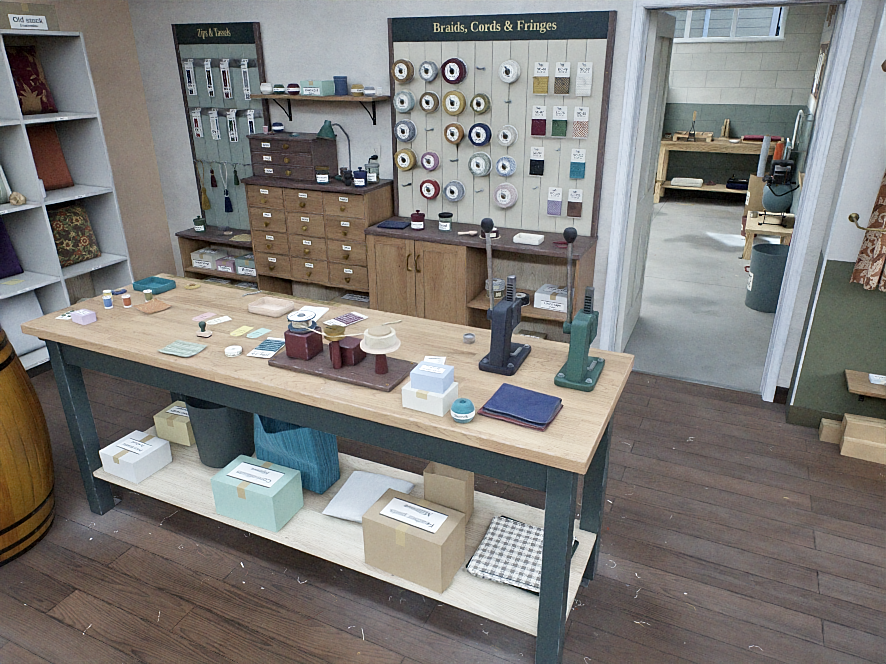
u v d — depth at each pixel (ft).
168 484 8.613
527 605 6.691
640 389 12.483
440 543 6.603
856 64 9.739
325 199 13.217
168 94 15.559
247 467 8.060
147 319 8.110
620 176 11.728
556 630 6.235
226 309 8.416
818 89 21.259
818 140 10.255
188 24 14.404
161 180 16.669
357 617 7.465
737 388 12.486
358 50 13.064
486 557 7.232
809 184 10.518
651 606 7.595
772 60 25.977
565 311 12.074
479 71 11.962
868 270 9.542
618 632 7.257
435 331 7.710
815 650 7.041
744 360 13.638
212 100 14.886
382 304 13.335
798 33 25.312
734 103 27.064
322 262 13.832
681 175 28.927
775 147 24.229
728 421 11.387
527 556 7.245
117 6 14.875
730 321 15.620
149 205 16.510
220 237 15.217
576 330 6.213
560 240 11.938
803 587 7.862
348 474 8.789
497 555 7.253
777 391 11.895
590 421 5.804
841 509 9.195
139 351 7.234
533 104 11.756
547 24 11.160
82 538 8.724
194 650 7.073
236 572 8.126
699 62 27.074
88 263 14.013
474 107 12.005
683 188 27.471
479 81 12.028
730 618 7.434
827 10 24.370
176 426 9.389
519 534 7.584
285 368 6.794
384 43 12.776
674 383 12.703
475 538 7.615
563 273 12.814
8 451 7.858
